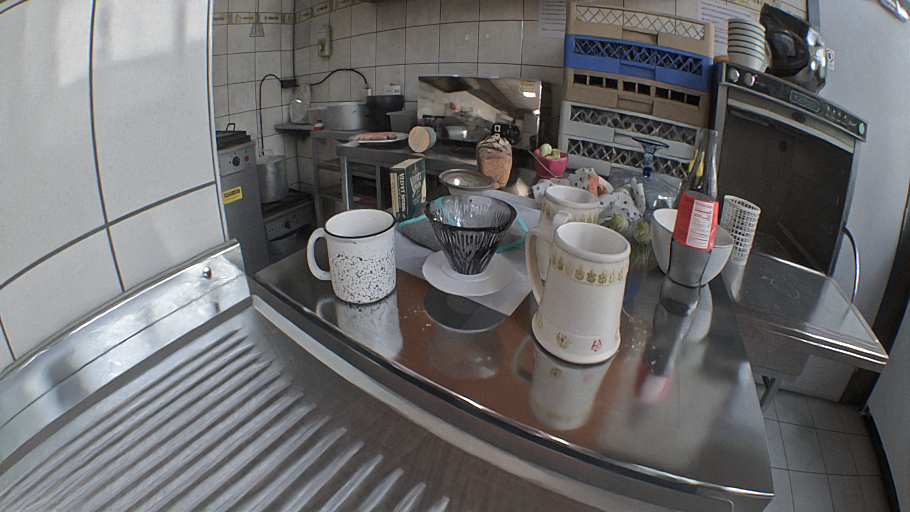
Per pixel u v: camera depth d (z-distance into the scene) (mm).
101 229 220
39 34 84
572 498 191
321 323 367
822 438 876
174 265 319
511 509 187
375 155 1293
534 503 190
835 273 970
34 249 131
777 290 591
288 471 193
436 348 339
